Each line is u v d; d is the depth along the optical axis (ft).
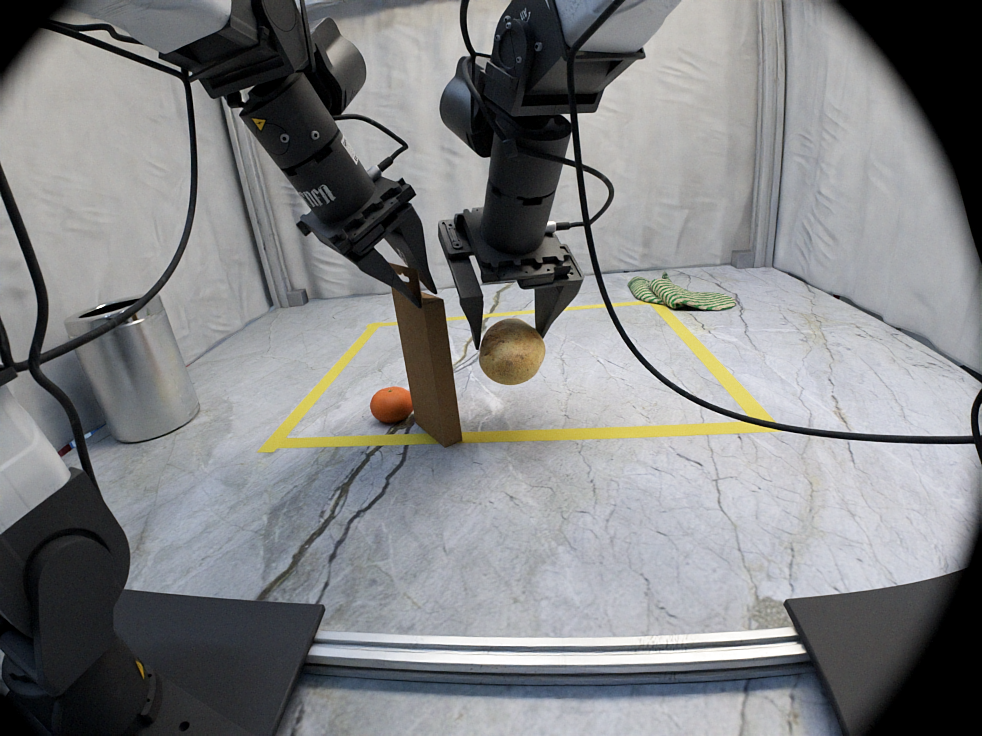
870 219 2.221
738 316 2.471
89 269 2.210
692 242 3.465
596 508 1.285
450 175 3.466
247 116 1.041
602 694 0.823
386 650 0.908
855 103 2.165
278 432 1.913
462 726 0.803
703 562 1.064
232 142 3.361
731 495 1.252
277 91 1.019
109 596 0.647
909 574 0.904
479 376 2.173
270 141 1.087
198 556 1.290
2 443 0.545
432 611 1.046
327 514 1.403
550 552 1.163
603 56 0.866
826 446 1.374
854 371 1.768
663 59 2.955
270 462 1.711
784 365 1.896
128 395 1.884
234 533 1.368
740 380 1.830
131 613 1.004
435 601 1.071
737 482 1.296
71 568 0.595
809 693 0.740
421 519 1.333
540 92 0.981
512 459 1.544
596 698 0.817
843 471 1.258
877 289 2.253
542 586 1.072
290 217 3.769
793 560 1.019
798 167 2.862
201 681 0.839
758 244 3.248
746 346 2.113
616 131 3.217
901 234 1.968
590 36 0.768
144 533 1.406
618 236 3.545
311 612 0.975
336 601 1.102
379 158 3.469
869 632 0.735
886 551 0.979
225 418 2.098
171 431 2.044
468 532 1.263
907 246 1.949
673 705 0.780
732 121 3.061
